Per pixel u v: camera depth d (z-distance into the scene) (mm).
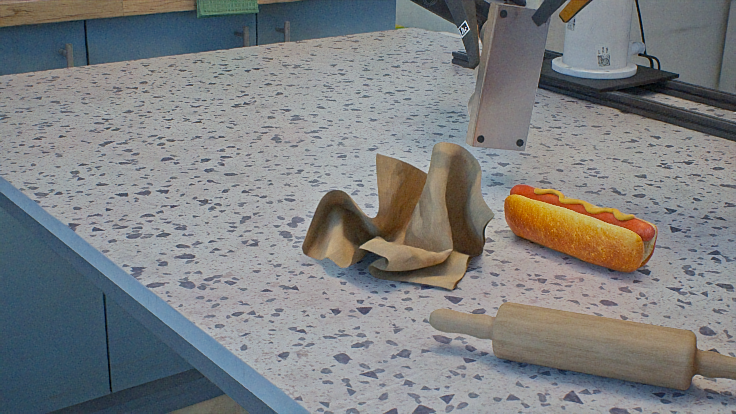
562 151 1268
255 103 1452
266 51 1785
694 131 1367
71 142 1257
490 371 749
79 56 1863
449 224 911
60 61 1845
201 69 1644
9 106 1407
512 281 899
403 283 890
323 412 692
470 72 1667
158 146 1249
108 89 1508
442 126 1362
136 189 1102
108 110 1399
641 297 874
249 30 2055
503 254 956
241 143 1269
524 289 884
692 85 1528
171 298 852
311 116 1394
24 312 1944
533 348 738
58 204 1053
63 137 1276
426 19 4281
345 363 755
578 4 1080
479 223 912
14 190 1107
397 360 761
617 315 841
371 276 902
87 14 1808
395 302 854
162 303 852
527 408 702
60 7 1776
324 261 931
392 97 1502
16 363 1964
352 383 728
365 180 1147
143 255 935
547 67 1591
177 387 1918
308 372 742
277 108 1429
